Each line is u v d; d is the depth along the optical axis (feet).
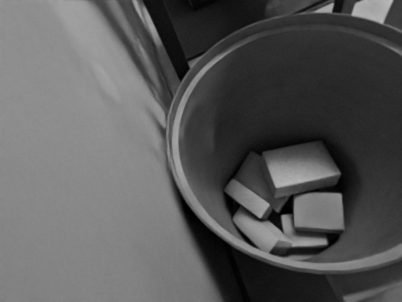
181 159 1.496
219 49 1.695
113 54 1.377
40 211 0.437
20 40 0.586
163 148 1.649
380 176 2.006
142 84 1.847
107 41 1.365
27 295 0.353
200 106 1.808
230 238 1.222
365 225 2.041
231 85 1.985
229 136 2.451
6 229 0.363
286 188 2.404
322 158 2.510
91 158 0.683
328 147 2.674
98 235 0.572
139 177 0.987
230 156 2.697
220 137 2.314
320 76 1.989
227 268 2.215
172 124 1.533
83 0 1.235
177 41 2.061
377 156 2.022
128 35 2.137
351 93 1.948
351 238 2.169
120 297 0.558
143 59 2.426
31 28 0.655
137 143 1.142
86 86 0.846
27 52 0.593
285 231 2.693
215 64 1.718
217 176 2.475
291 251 2.762
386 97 1.712
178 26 2.614
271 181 2.460
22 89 0.522
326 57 1.811
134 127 1.199
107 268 0.555
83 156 0.647
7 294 0.328
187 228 1.402
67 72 0.752
